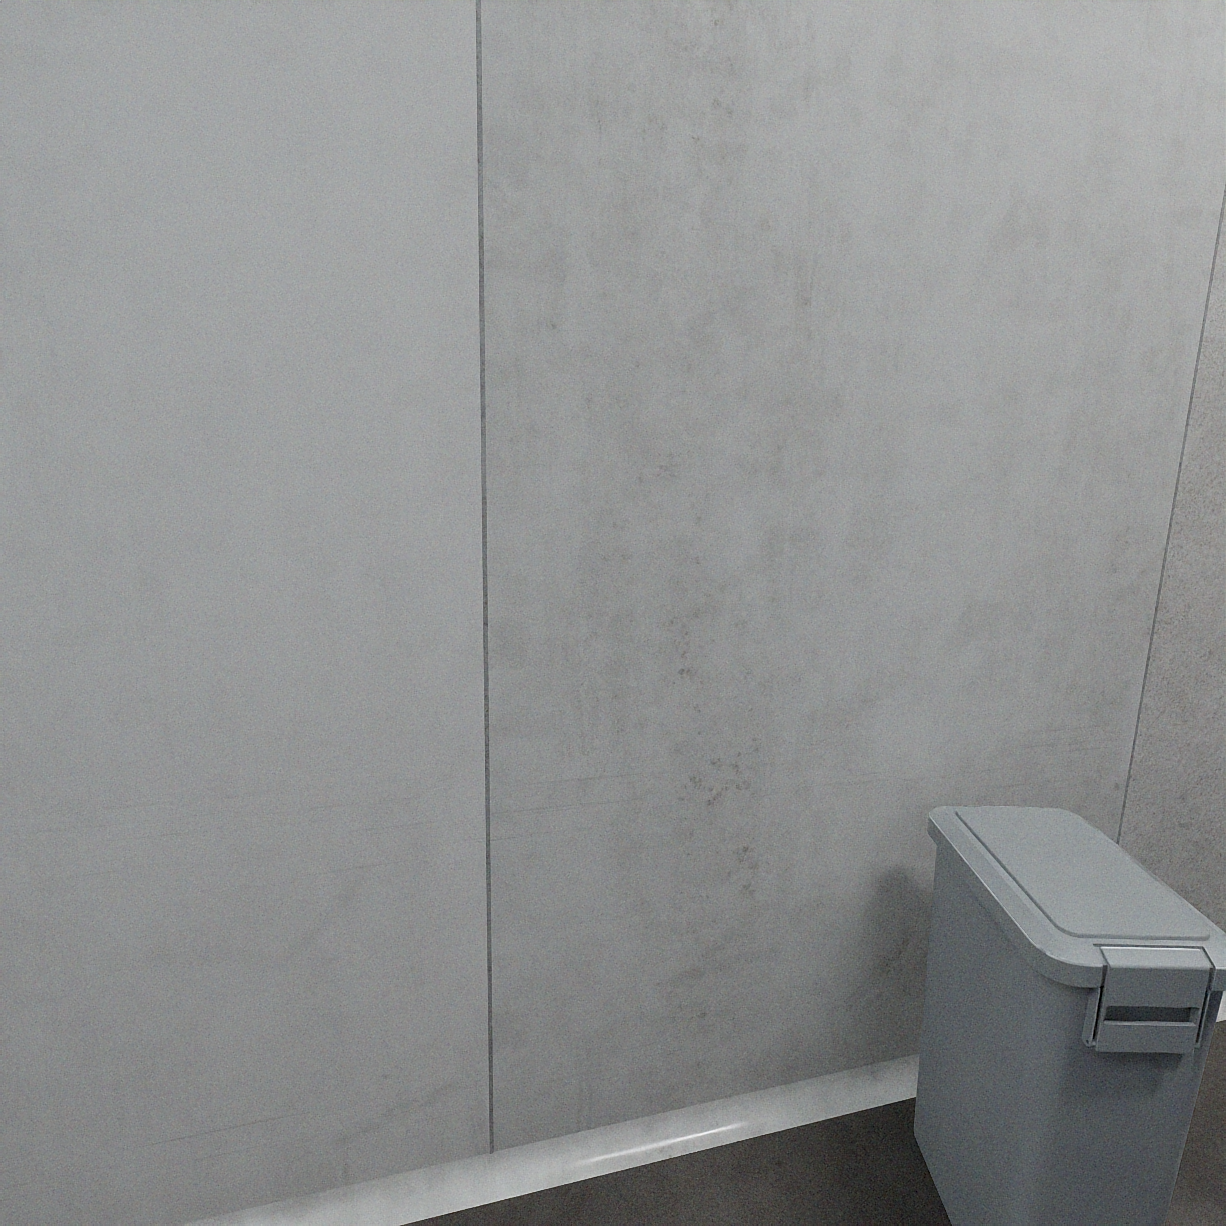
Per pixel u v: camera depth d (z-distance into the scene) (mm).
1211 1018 938
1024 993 987
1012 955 1017
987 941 1087
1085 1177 989
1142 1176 989
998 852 1118
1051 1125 973
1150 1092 960
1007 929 1001
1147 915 975
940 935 1246
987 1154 1084
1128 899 1009
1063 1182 991
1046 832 1179
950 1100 1206
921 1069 1322
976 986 1120
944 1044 1229
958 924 1180
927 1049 1297
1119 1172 987
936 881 1262
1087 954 914
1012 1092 1016
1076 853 1120
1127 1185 992
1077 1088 959
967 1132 1147
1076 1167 986
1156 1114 967
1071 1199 997
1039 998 956
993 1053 1068
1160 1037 921
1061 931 946
